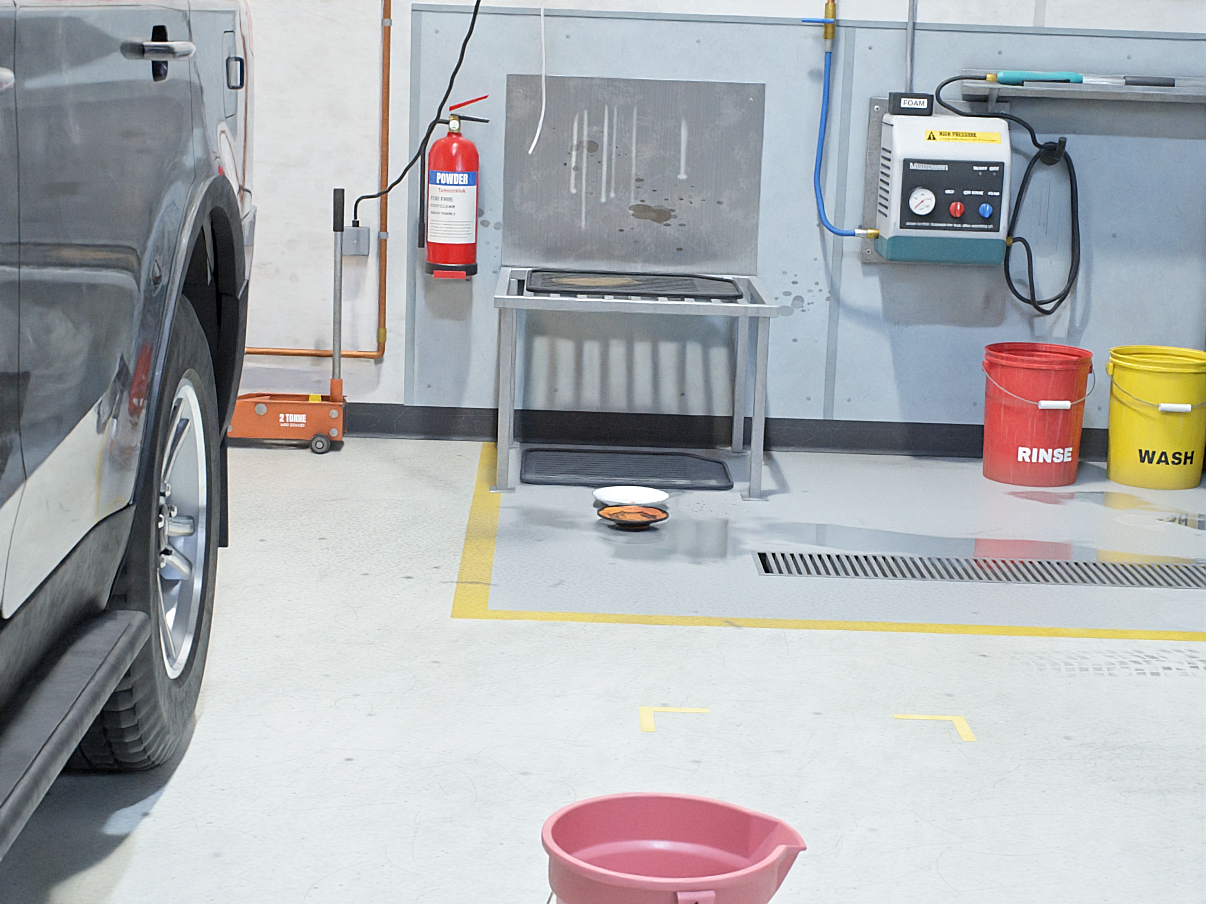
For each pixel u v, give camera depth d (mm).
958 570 5069
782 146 6224
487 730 3827
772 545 5249
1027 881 3241
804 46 6169
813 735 3866
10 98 2251
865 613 4677
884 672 4257
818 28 6160
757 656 4332
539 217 6250
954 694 4134
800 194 6252
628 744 3781
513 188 6232
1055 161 6241
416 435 6370
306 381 6337
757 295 5910
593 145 6212
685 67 6175
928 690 4152
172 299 3119
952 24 6161
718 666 4255
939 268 6301
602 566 4989
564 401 6359
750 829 2761
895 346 6344
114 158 2780
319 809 3423
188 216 3234
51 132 2432
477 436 6374
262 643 4293
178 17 3218
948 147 5966
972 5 6158
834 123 6213
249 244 4203
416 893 3113
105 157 2724
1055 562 5179
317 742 3732
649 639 4421
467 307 6300
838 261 6290
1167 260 6308
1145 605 4828
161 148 3104
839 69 6183
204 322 3935
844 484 5971
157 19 3051
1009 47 6180
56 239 2474
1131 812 3544
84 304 2642
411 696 3999
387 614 4531
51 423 2477
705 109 6197
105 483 2890
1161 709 4090
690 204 6250
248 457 6030
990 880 3239
